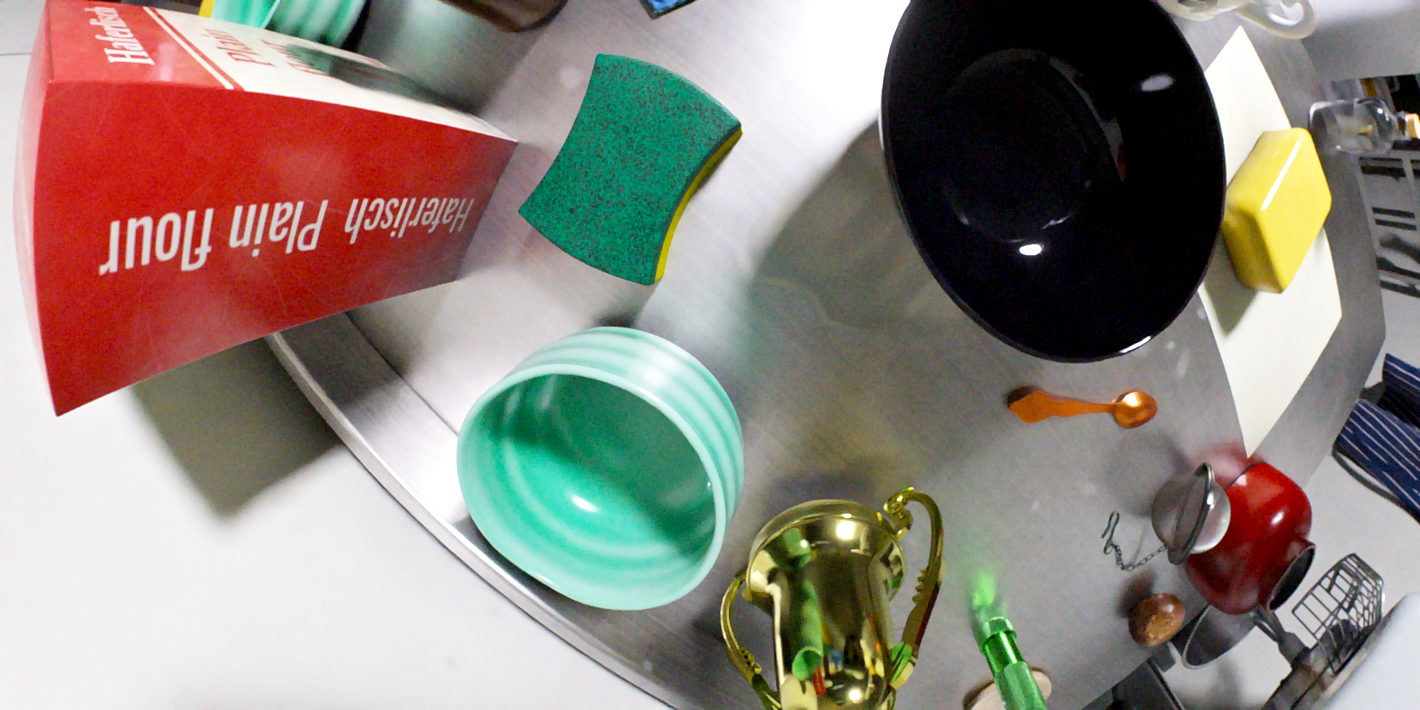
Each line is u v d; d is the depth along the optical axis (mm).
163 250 63
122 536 83
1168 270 137
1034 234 184
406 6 196
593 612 234
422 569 222
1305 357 187
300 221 112
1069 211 179
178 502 122
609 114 182
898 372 226
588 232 195
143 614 74
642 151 185
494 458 201
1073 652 269
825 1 183
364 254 153
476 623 222
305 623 145
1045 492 235
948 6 132
